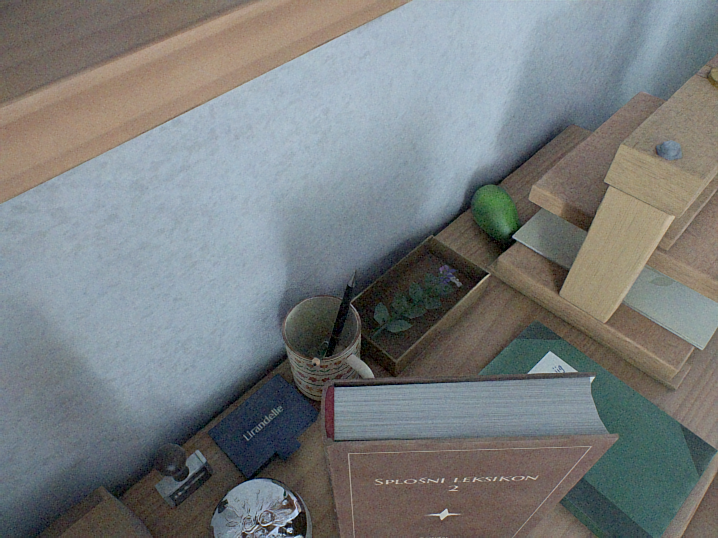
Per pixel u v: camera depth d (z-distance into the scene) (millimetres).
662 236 508
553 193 588
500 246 717
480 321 639
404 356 573
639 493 493
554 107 835
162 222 385
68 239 336
